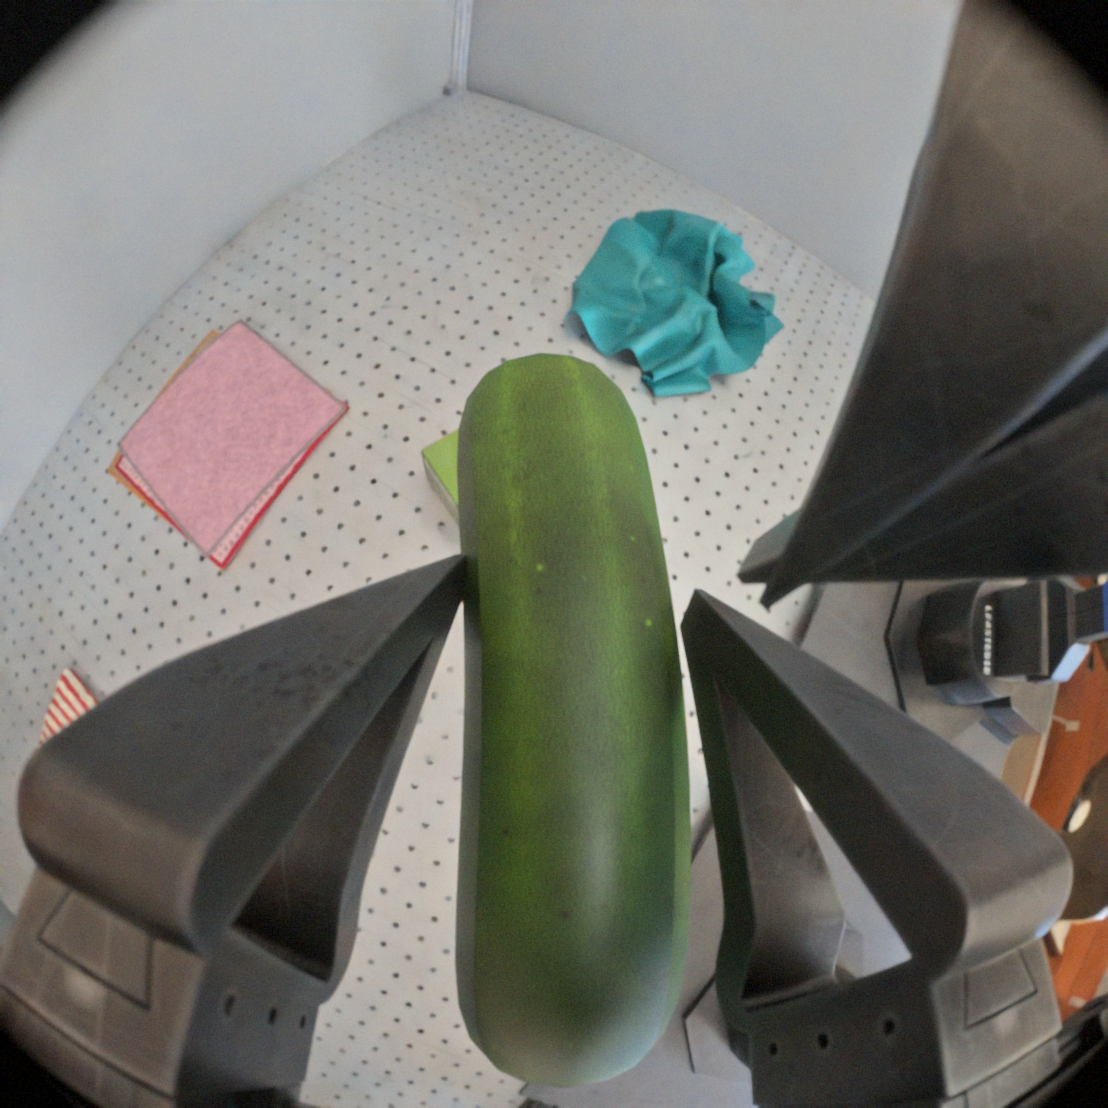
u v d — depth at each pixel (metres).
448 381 0.480
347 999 0.337
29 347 0.299
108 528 0.393
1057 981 0.683
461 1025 0.348
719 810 0.075
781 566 0.051
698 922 0.370
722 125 0.506
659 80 0.482
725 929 0.064
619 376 0.510
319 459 0.444
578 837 0.073
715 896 0.377
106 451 0.407
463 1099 0.322
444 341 0.489
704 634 0.090
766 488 0.509
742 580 0.057
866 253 0.560
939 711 0.440
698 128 0.528
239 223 0.476
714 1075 0.323
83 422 0.407
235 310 0.463
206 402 0.427
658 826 0.077
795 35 0.334
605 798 0.076
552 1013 0.062
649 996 0.066
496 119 0.595
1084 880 0.516
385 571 0.432
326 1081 0.304
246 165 0.417
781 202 0.570
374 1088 0.311
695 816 0.426
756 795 0.071
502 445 0.089
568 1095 0.310
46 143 0.176
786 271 0.598
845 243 0.568
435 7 0.420
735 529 0.493
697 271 0.522
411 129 0.567
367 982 0.346
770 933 0.057
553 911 0.069
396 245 0.516
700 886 0.378
